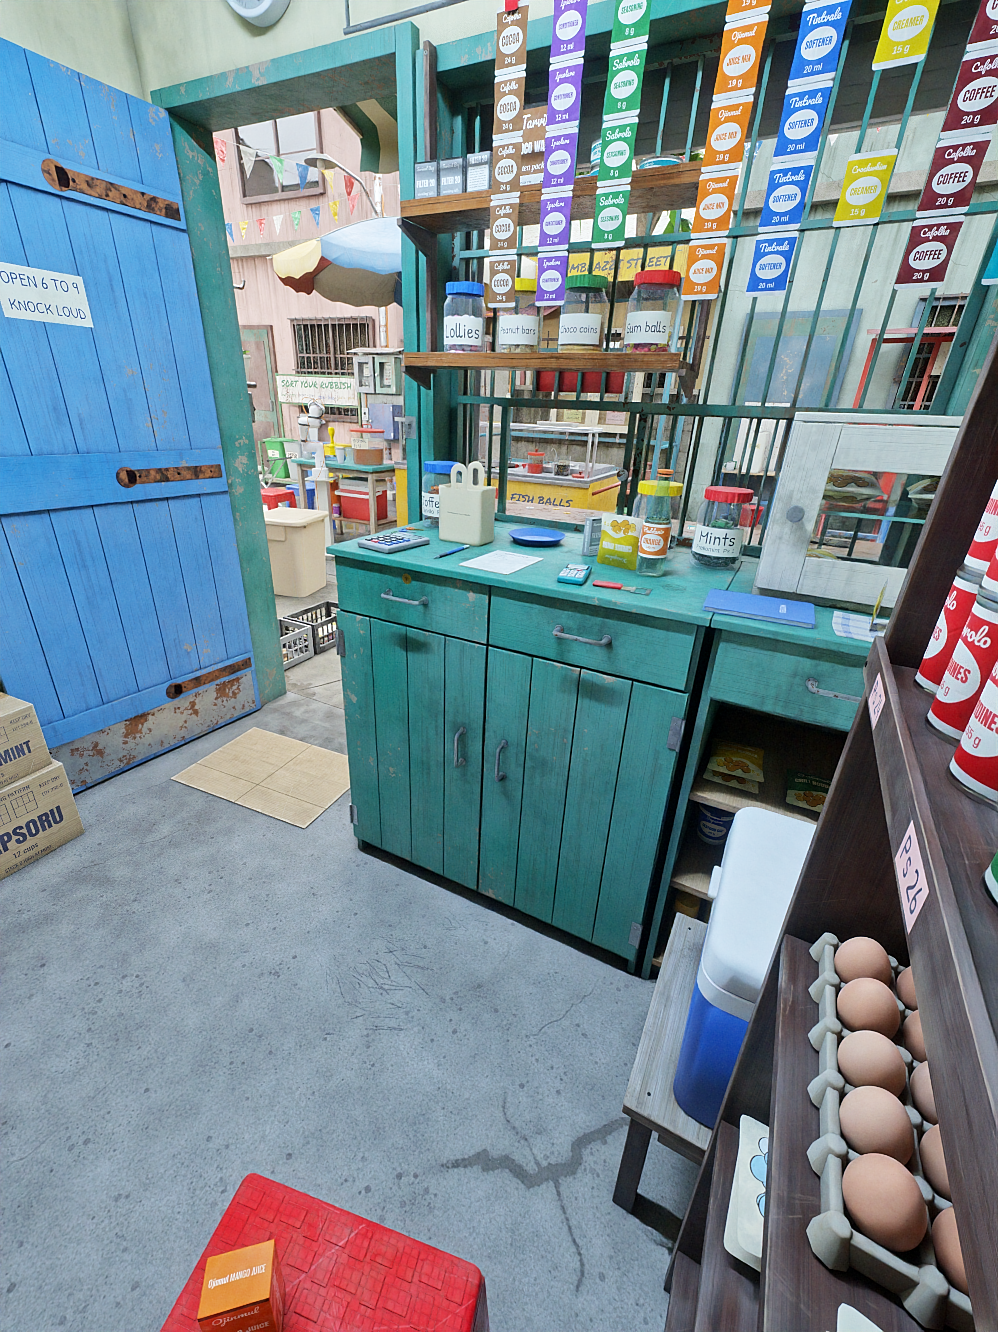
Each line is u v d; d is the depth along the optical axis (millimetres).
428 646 1341
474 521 1410
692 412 1399
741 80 885
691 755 1146
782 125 881
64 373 1645
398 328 7302
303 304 7776
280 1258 631
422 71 1357
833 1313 354
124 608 1941
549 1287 931
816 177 1180
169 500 1973
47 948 1444
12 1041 1243
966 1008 182
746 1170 639
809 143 874
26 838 1665
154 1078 1184
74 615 1821
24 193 1489
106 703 1973
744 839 949
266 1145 1086
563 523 1652
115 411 1773
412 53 1358
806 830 976
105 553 1849
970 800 305
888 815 312
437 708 1398
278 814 1912
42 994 1337
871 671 456
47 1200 1010
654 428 6277
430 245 1454
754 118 1299
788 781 1211
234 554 2230
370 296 4992
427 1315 597
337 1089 1174
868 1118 402
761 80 1260
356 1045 1252
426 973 1411
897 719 349
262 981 1379
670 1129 868
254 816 1906
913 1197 357
